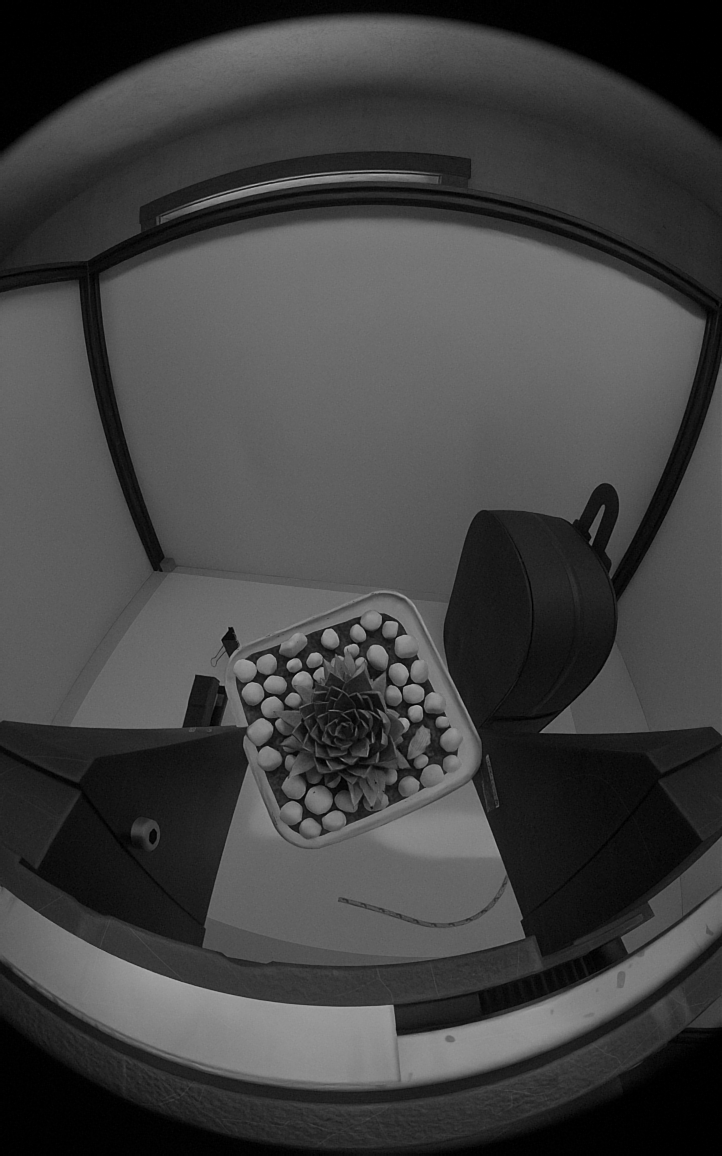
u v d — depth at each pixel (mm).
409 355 410
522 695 325
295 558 691
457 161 455
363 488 567
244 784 398
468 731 111
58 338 298
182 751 60
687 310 242
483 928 255
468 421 465
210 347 414
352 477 555
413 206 255
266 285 348
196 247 295
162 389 461
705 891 167
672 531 449
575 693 335
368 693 105
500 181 491
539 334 355
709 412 316
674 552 444
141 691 488
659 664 458
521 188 493
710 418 317
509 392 423
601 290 281
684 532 417
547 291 308
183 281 333
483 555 396
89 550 509
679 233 368
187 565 744
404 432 492
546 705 347
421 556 649
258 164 488
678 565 432
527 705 342
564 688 319
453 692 114
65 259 592
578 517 540
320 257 319
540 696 327
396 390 448
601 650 291
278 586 706
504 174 466
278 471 561
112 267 289
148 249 279
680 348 291
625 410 394
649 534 507
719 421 298
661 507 459
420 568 670
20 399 274
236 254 311
